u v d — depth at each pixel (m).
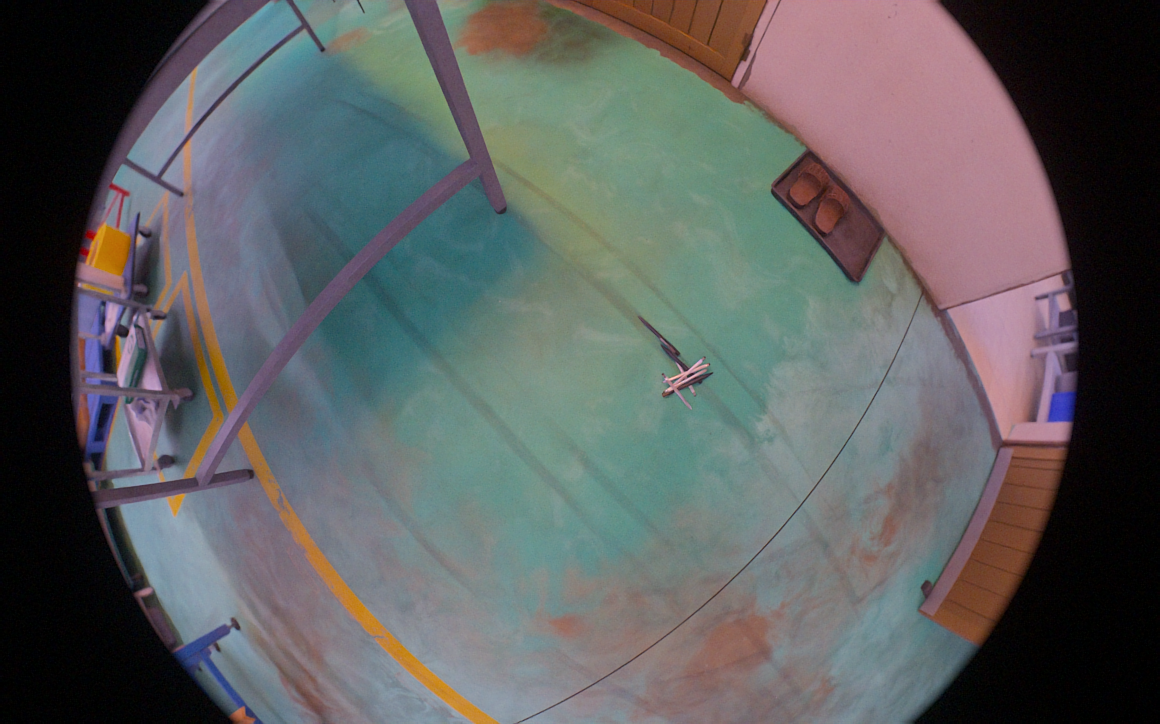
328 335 0.759
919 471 0.670
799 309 0.756
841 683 0.550
